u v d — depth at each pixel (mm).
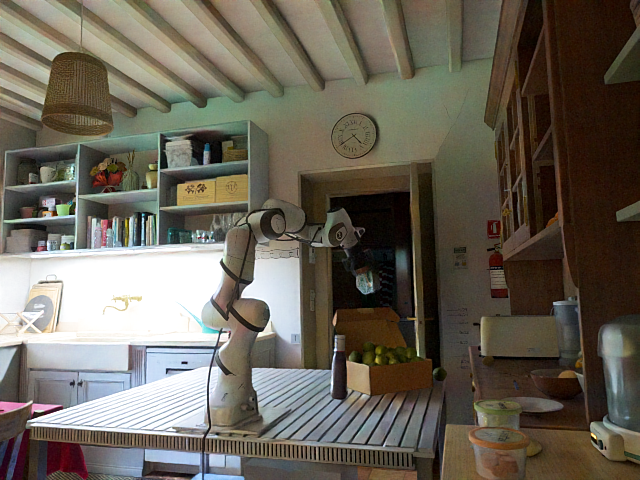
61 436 1520
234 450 1352
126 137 3781
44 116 1871
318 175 3774
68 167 4003
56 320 4139
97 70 1957
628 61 920
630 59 912
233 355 1525
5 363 3402
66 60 1900
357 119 3622
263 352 3453
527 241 1623
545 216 1558
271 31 3014
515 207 1982
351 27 2988
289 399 1832
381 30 3030
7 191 4098
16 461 1773
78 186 3865
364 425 1457
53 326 4114
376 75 3637
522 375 1648
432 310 3666
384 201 6319
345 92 3693
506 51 1797
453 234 3367
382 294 6136
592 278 1055
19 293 4250
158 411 1689
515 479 758
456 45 3095
